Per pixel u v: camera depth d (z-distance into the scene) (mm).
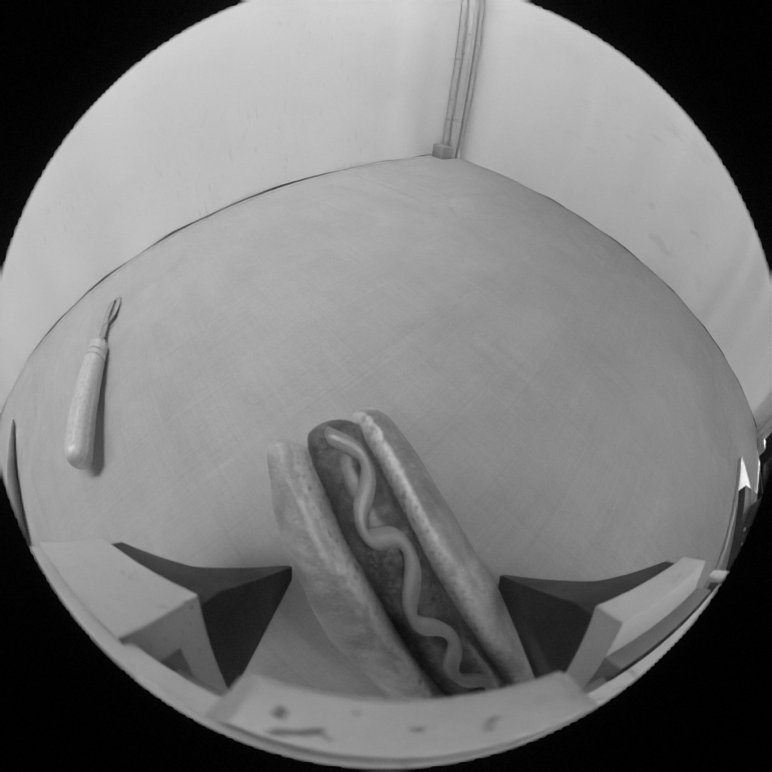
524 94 285
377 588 77
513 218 314
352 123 317
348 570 75
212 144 220
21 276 88
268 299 200
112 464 119
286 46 159
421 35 215
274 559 109
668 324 237
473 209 313
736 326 190
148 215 224
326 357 174
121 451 125
